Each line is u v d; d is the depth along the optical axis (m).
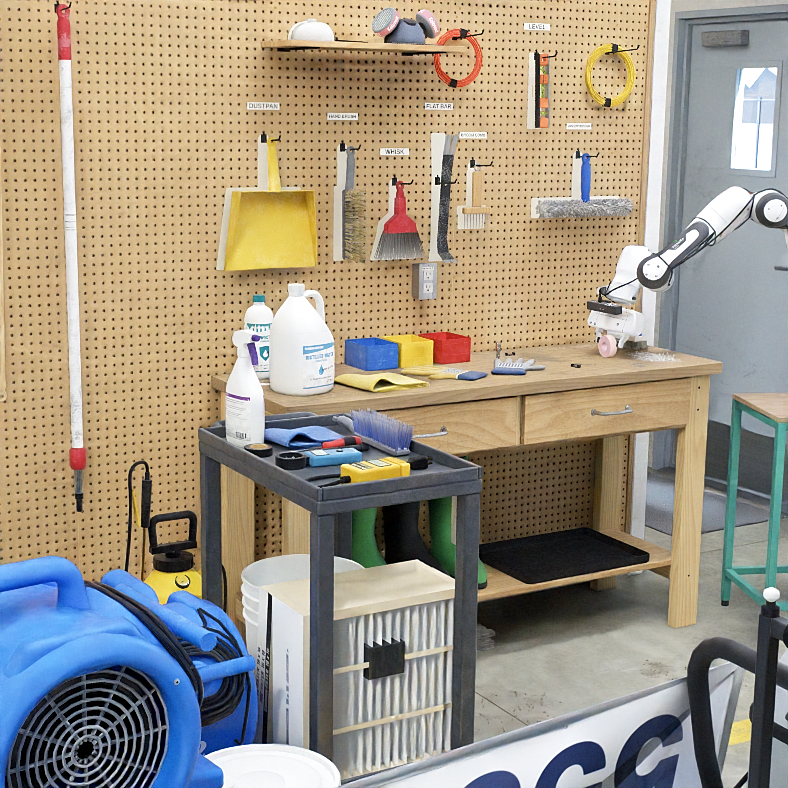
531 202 4.583
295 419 3.522
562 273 4.695
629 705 2.194
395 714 3.167
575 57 4.572
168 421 4.080
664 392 4.361
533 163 4.561
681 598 4.574
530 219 4.593
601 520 4.878
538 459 4.780
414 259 4.406
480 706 3.966
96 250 3.886
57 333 3.871
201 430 3.388
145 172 3.917
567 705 3.981
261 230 4.074
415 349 4.274
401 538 4.279
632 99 4.716
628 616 4.686
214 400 4.141
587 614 4.699
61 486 3.952
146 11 3.841
